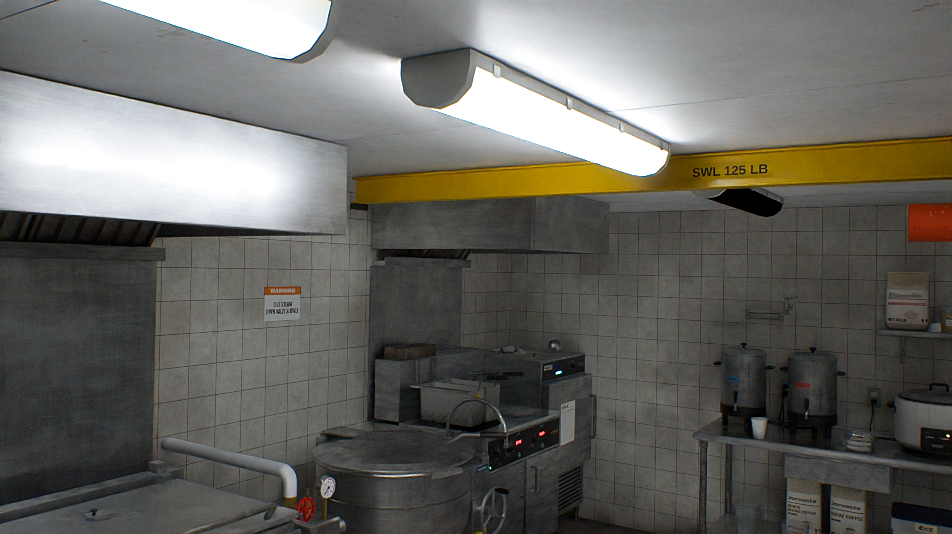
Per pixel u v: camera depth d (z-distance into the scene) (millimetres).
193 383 3391
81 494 2667
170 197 2031
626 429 5271
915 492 4307
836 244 4560
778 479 4714
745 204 3547
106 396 3031
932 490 4262
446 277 5059
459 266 5035
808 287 4641
